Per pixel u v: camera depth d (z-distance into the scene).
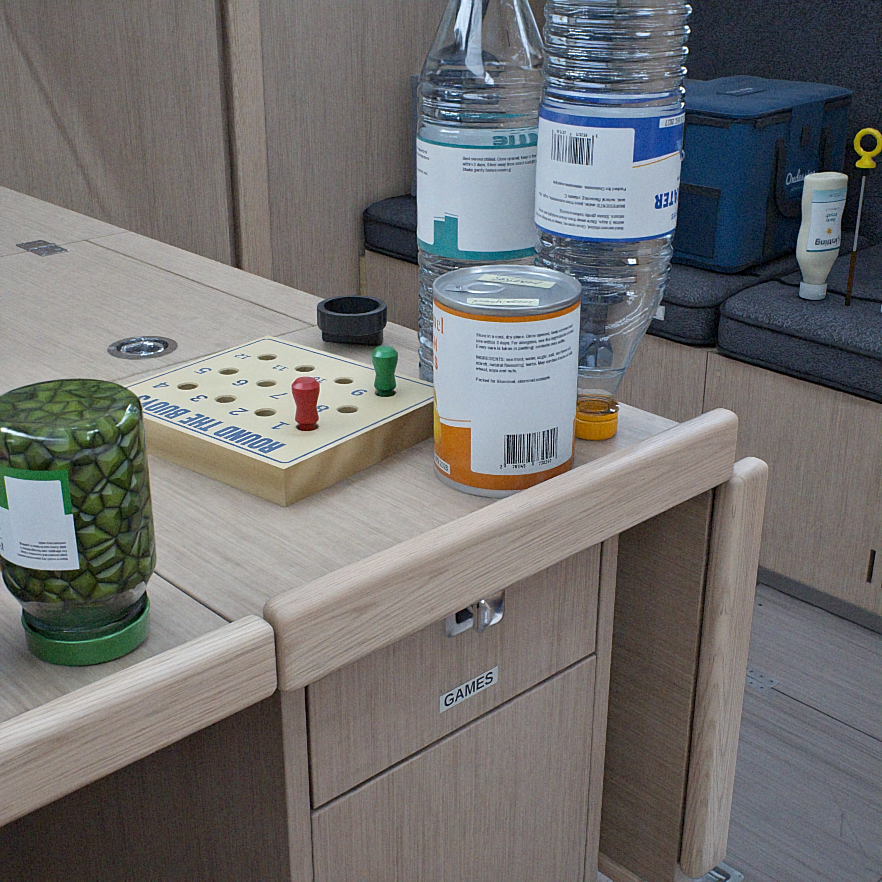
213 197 2.435
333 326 0.984
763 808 1.616
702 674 0.917
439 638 0.782
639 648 0.955
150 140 2.454
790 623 2.013
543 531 0.720
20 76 2.541
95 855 0.975
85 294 1.128
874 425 1.896
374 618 0.646
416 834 0.823
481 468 0.758
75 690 0.585
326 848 0.767
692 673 0.924
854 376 1.884
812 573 2.048
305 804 0.743
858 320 1.909
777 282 2.109
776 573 2.096
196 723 0.586
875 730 1.763
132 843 0.915
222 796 0.791
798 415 1.987
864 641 1.966
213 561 0.693
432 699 0.794
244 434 0.788
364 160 2.598
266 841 0.764
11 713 0.569
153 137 2.449
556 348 0.736
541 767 0.898
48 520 0.564
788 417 2.002
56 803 1.006
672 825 0.981
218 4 2.298
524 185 0.824
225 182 2.412
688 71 2.602
